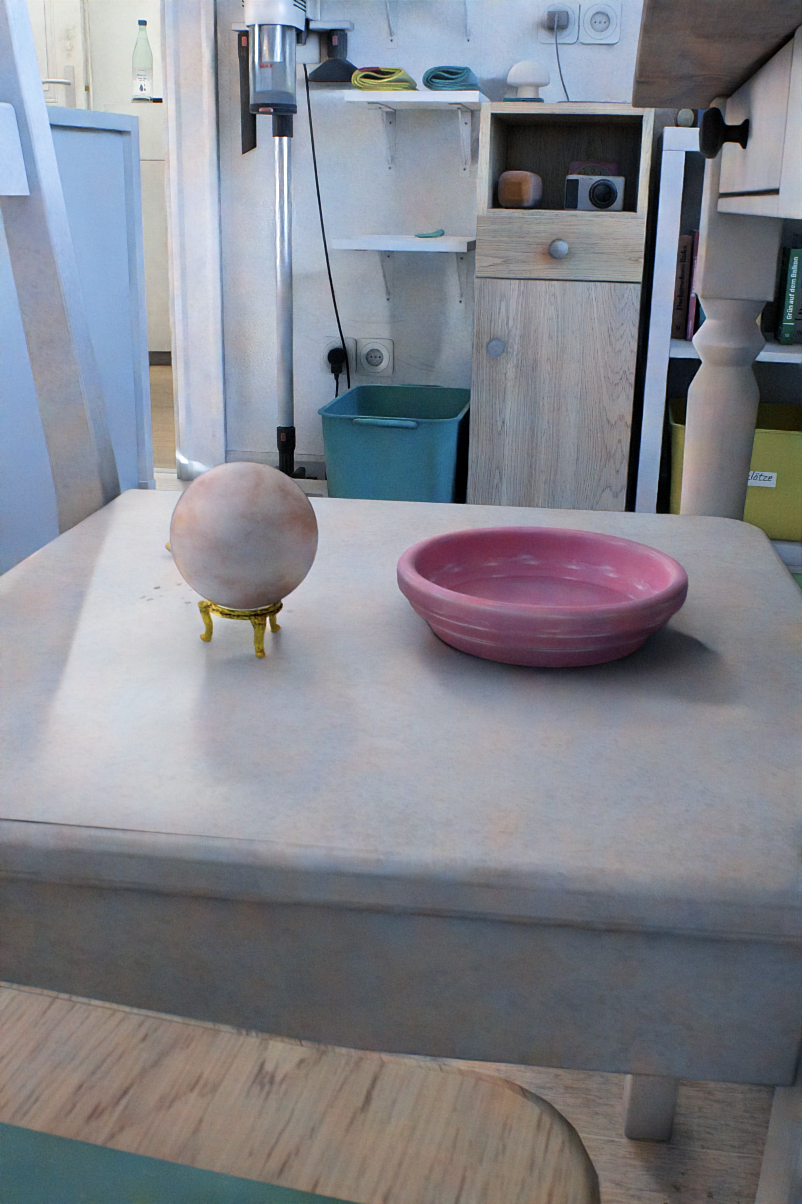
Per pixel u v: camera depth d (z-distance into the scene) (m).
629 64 2.300
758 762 0.396
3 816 0.353
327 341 2.573
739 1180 0.795
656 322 2.080
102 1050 0.256
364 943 0.353
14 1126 0.234
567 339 2.118
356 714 0.428
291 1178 0.223
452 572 0.544
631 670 0.472
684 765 0.393
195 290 2.585
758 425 2.433
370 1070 0.252
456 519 0.688
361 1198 0.219
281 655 0.481
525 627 0.452
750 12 0.549
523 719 0.426
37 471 1.839
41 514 1.863
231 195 2.518
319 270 2.537
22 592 0.551
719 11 0.550
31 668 0.463
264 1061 0.254
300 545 0.460
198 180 2.506
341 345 2.570
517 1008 0.354
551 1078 0.891
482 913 0.335
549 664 0.470
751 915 0.325
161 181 4.280
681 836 0.349
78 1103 0.241
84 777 0.378
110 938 0.364
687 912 0.327
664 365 2.101
